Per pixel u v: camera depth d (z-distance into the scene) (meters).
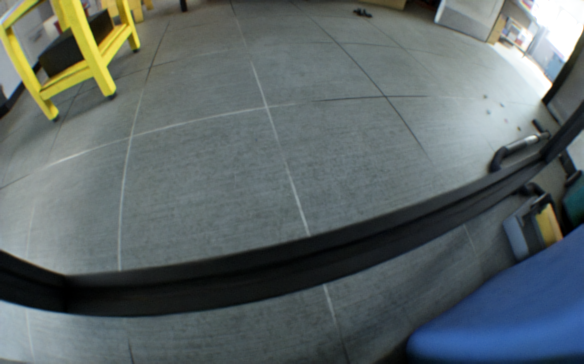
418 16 1.275
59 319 0.236
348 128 0.502
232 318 0.296
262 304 0.311
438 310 0.298
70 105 0.549
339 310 0.308
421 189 0.427
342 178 0.431
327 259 0.149
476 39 1.377
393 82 0.629
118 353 0.236
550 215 0.275
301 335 0.287
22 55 0.265
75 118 0.511
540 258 0.183
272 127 0.491
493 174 0.187
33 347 0.171
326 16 0.926
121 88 0.576
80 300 0.109
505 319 0.120
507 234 0.368
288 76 0.598
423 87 0.639
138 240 0.347
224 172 0.427
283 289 0.131
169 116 0.503
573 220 0.320
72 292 0.116
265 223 0.379
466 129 0.550
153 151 0.447
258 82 0.578
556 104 0.815
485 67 0.932
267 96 0.547
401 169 0.450
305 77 0.600
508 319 0.115
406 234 0.159
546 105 0.935
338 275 0.136
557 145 0.185
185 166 0.430
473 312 0.203
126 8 0.530
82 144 0.455
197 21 0.859
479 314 0.182
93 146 0.452
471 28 1.267
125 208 0.375
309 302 0.315
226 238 0.362
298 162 0.446
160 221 0.369
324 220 0.386
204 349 0.266
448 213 0.169
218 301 0.124
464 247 0.359
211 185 0.411
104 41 0.498
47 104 0.441
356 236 0.150
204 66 0.622
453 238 0.370
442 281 0.326
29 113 0.554
